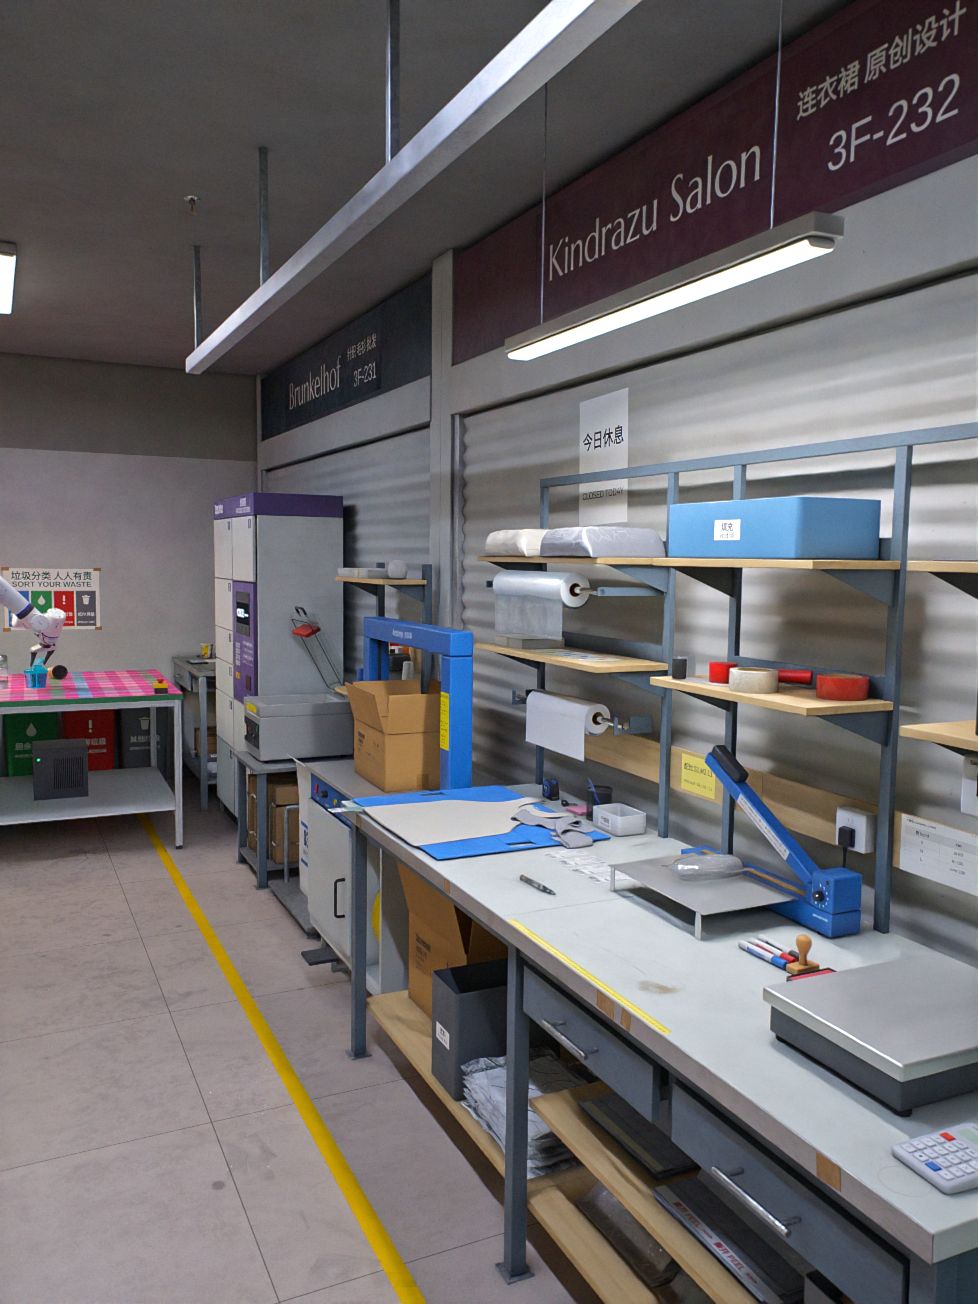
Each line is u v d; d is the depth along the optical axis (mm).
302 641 5704
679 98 2956
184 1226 2591
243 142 3312
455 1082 2828
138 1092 3218
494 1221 2619
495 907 2402
